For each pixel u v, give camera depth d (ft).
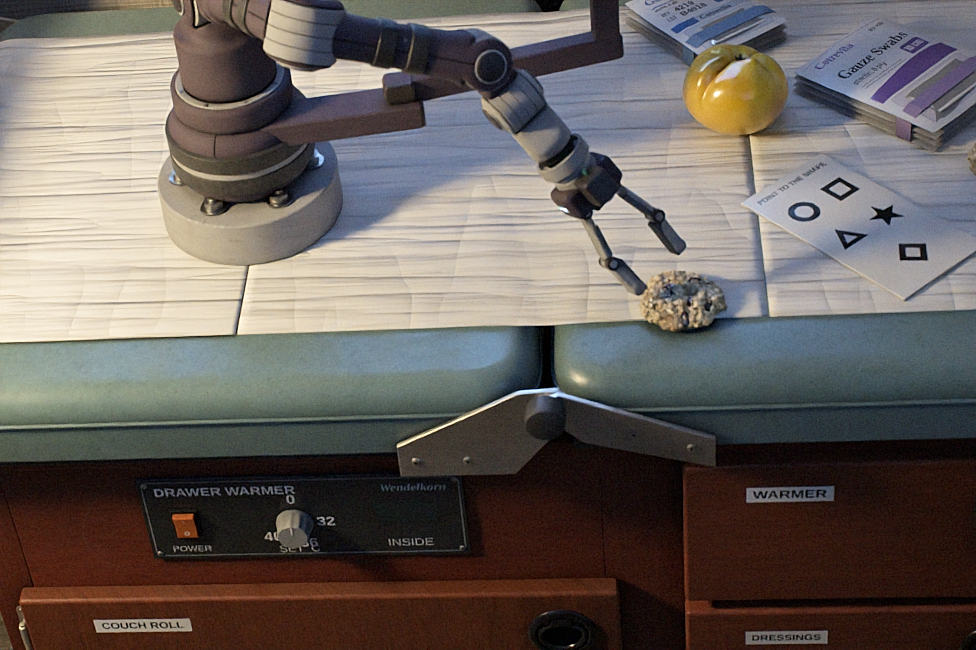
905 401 5.594
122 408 5.884
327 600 6.413
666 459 5.996
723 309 5.792
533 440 5.780
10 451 6.021
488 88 5.428
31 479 6.280
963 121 6.290
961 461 5.816
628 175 6.337
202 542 6.372
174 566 6.475
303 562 6.412
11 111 7.015
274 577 6.468
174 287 6.182
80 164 6.731
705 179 6.277
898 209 6.041
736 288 5.874
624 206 6.222
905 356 5.598
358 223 6.314
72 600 6.526
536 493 6.132
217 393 5.844
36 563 6.522
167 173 6.372
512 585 6.351
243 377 5.855
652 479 6.053
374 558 6.373
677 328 5.746
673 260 6.002
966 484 5.864
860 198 6.101
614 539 6.227
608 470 6.045
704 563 6.163
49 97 7.058
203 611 6.496
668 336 5.768
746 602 6.315
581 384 5.719
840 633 6.307
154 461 6.090
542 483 6.103
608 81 6.733
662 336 5.771
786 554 6.108
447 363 5.794
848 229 5.998
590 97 6.676
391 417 5.792
